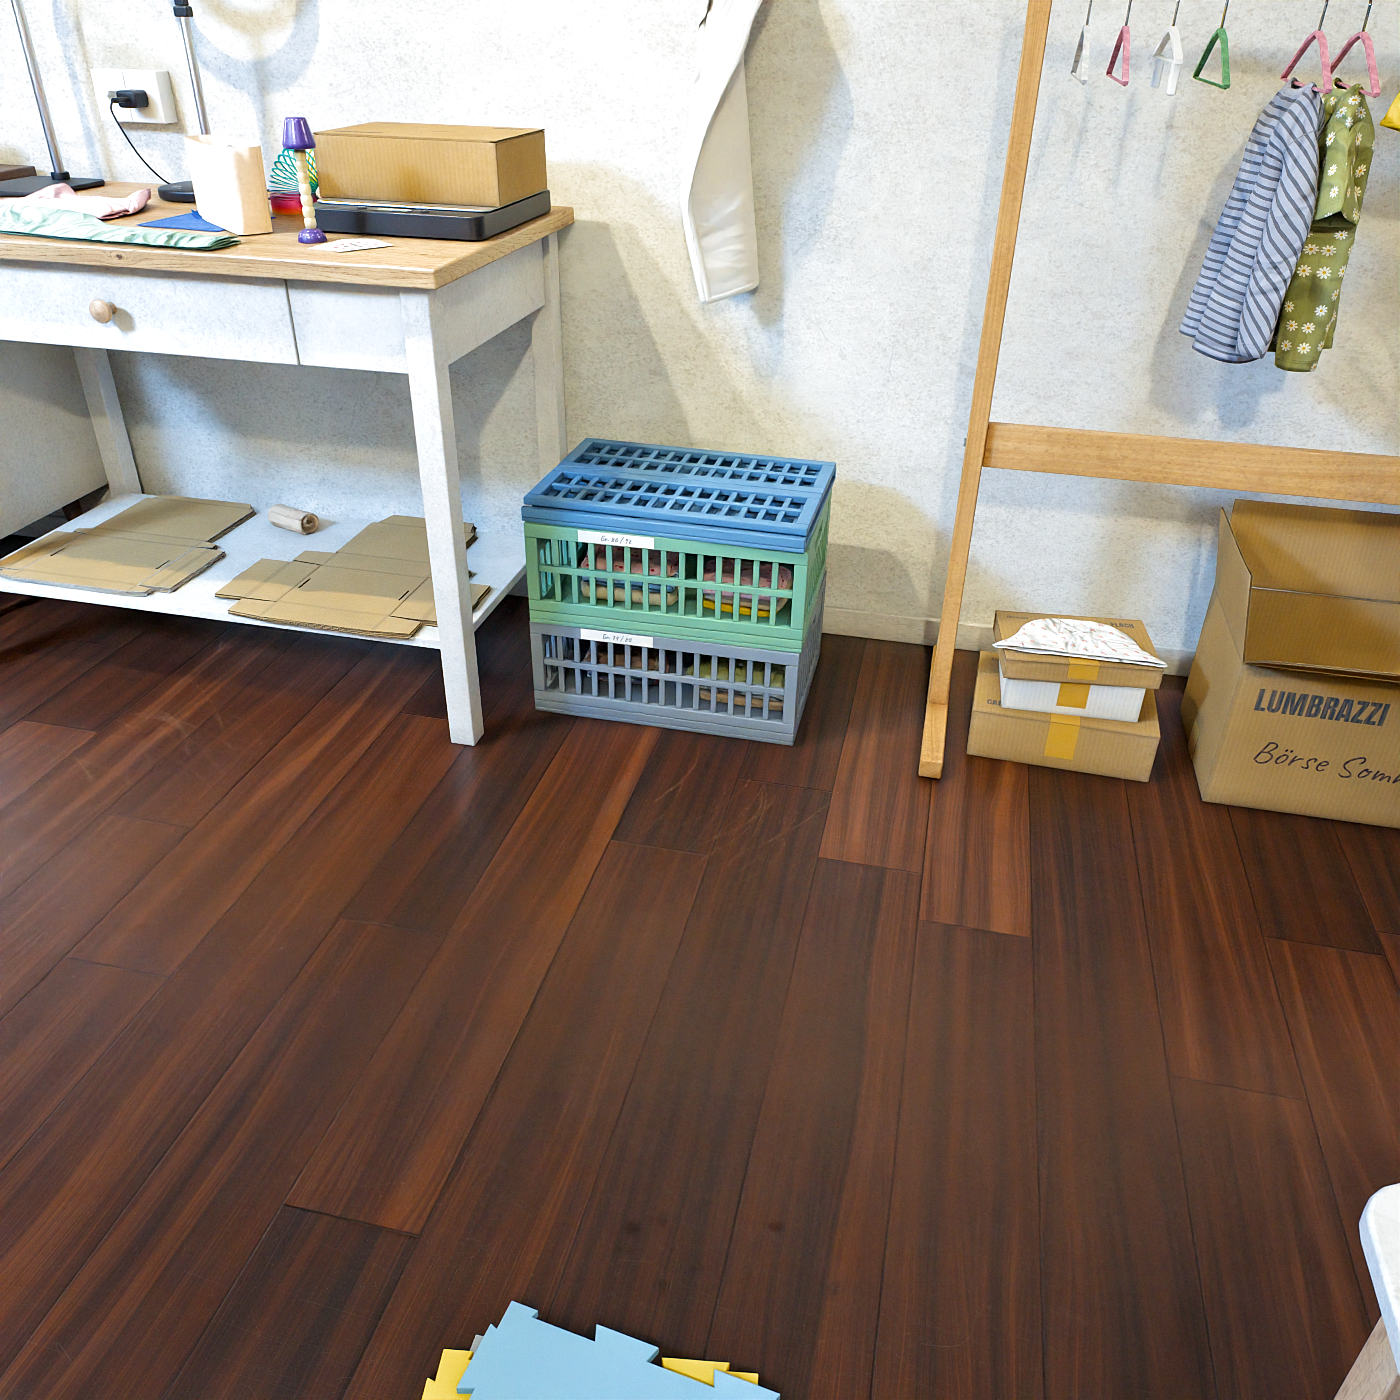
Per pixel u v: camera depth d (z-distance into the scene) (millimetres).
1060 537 2178
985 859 1756
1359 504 2027
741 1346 1111
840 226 1986
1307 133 1457
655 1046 1429
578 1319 1131
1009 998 1510
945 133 1879
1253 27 1717
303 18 2010
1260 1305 1156
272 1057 1403
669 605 2049
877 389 2114
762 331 2107
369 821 1809
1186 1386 1087
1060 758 1959
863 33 1833
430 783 1899
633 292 2124
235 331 1704
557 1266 1178
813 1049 1430
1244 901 1684
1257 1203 1256
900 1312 1143
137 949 1557
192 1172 1264
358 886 1676
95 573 2129
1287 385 1956
